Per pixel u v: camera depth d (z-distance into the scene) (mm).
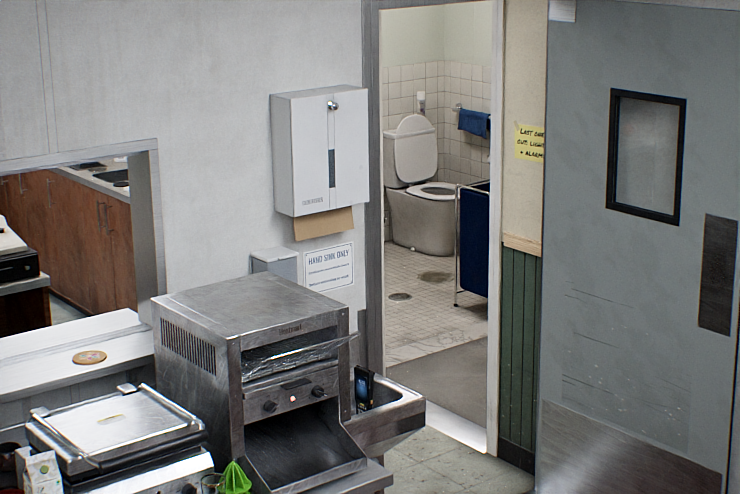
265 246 3767
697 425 4239
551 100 4495
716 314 4085
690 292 4155
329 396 3256
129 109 3382
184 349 3200
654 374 4349
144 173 3481
